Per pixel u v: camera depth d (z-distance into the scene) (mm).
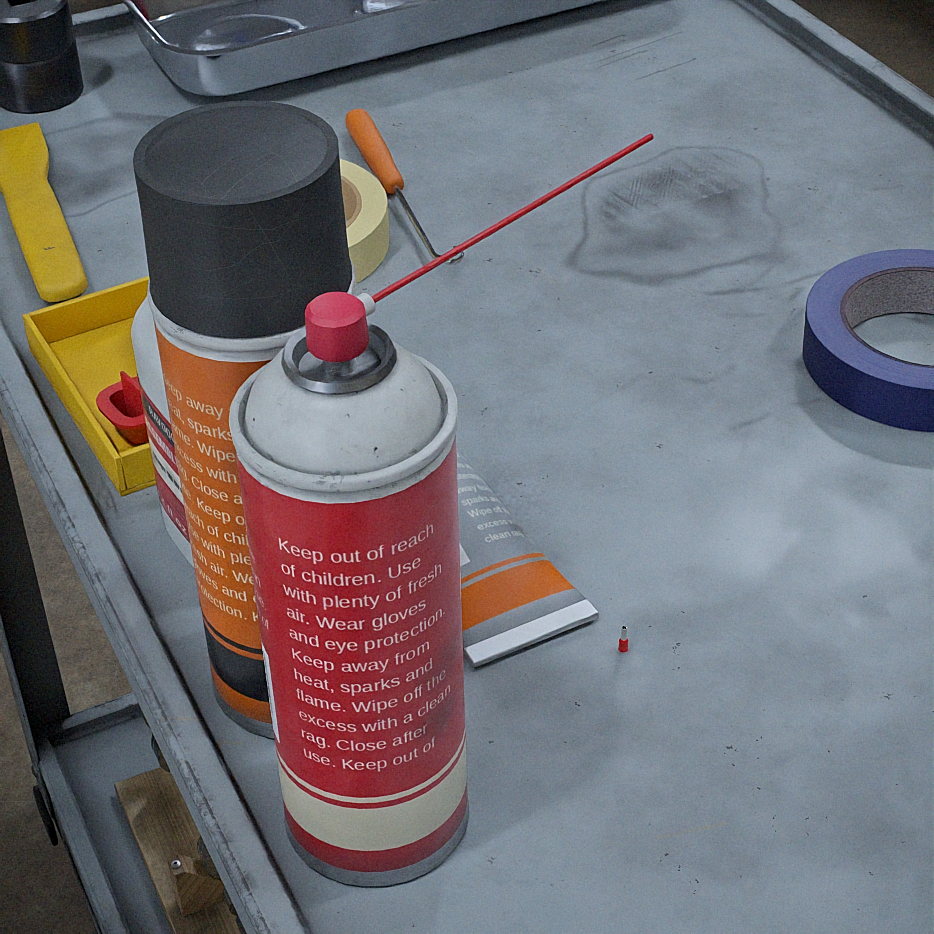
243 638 639
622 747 665
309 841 615
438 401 522
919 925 602
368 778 581
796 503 767
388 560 521
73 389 804
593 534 755
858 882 616
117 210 962
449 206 957
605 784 651
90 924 1625
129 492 781
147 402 703
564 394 829
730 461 790
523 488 779
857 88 1047
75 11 3062
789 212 946
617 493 775
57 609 1940
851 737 666
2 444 1284
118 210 962
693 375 838
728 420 812
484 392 832
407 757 579
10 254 931
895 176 971
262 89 1062
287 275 541
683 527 757
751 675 691
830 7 3011
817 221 938
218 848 620
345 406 500
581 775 655
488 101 1045
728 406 820
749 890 614
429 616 547
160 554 751
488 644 699
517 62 1081
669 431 807
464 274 907
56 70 1035
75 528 747
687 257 915
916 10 2996
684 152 995
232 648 647
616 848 629
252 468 514
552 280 901
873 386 797
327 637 540
